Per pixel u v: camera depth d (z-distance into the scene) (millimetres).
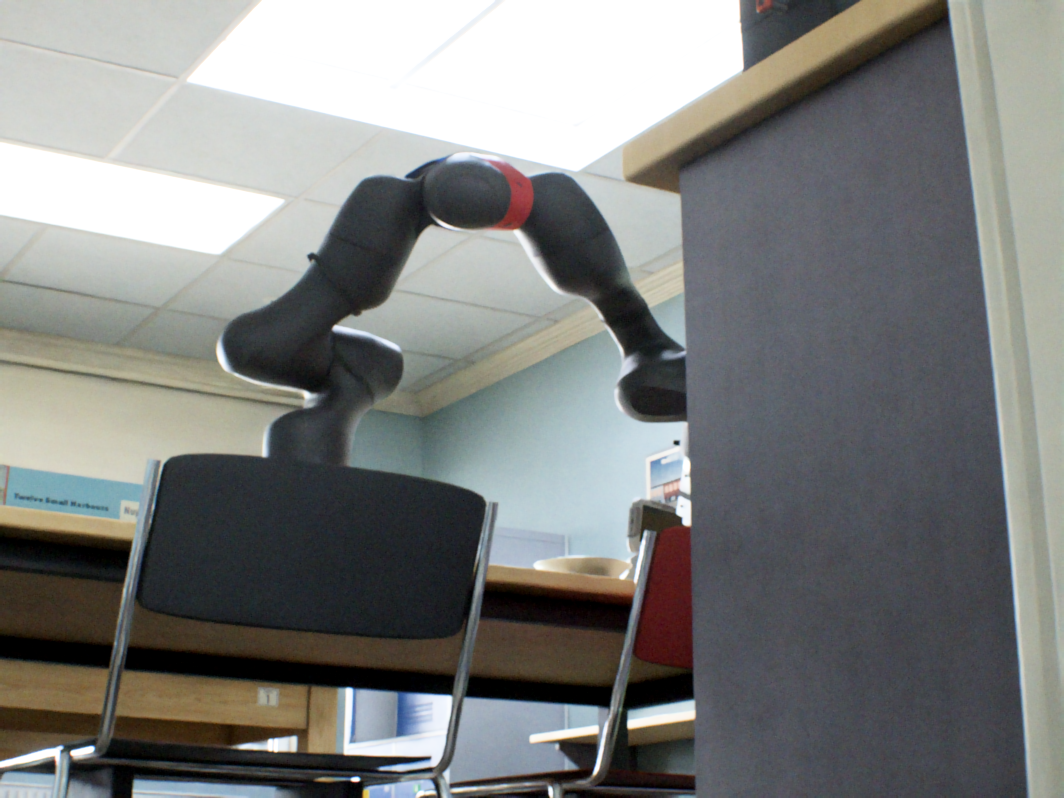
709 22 4635
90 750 1719
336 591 1807
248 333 2202
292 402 7049
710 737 1073
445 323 6550
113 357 6837
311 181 5286
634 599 2026
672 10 4574
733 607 1083
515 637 2560
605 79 4969
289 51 4808
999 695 875
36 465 6456
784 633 1034
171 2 4216
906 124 1036
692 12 4583
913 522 959
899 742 929
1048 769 560
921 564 946
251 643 2646
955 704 900
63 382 6629
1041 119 620
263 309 2235
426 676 2954
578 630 2493
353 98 4885
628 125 4999
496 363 6939
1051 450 584
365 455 7299
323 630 1802
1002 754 863
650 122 4898
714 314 1169
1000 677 877
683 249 1218
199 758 1875
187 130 4934
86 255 5887
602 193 5365
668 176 1261
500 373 6948
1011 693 868
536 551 6187
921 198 1011
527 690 3042
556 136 5208
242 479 1765
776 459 1078
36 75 4590
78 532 1891
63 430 6560
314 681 2850
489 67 4902
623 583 2224
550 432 6553
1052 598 577
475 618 1881
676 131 1219
